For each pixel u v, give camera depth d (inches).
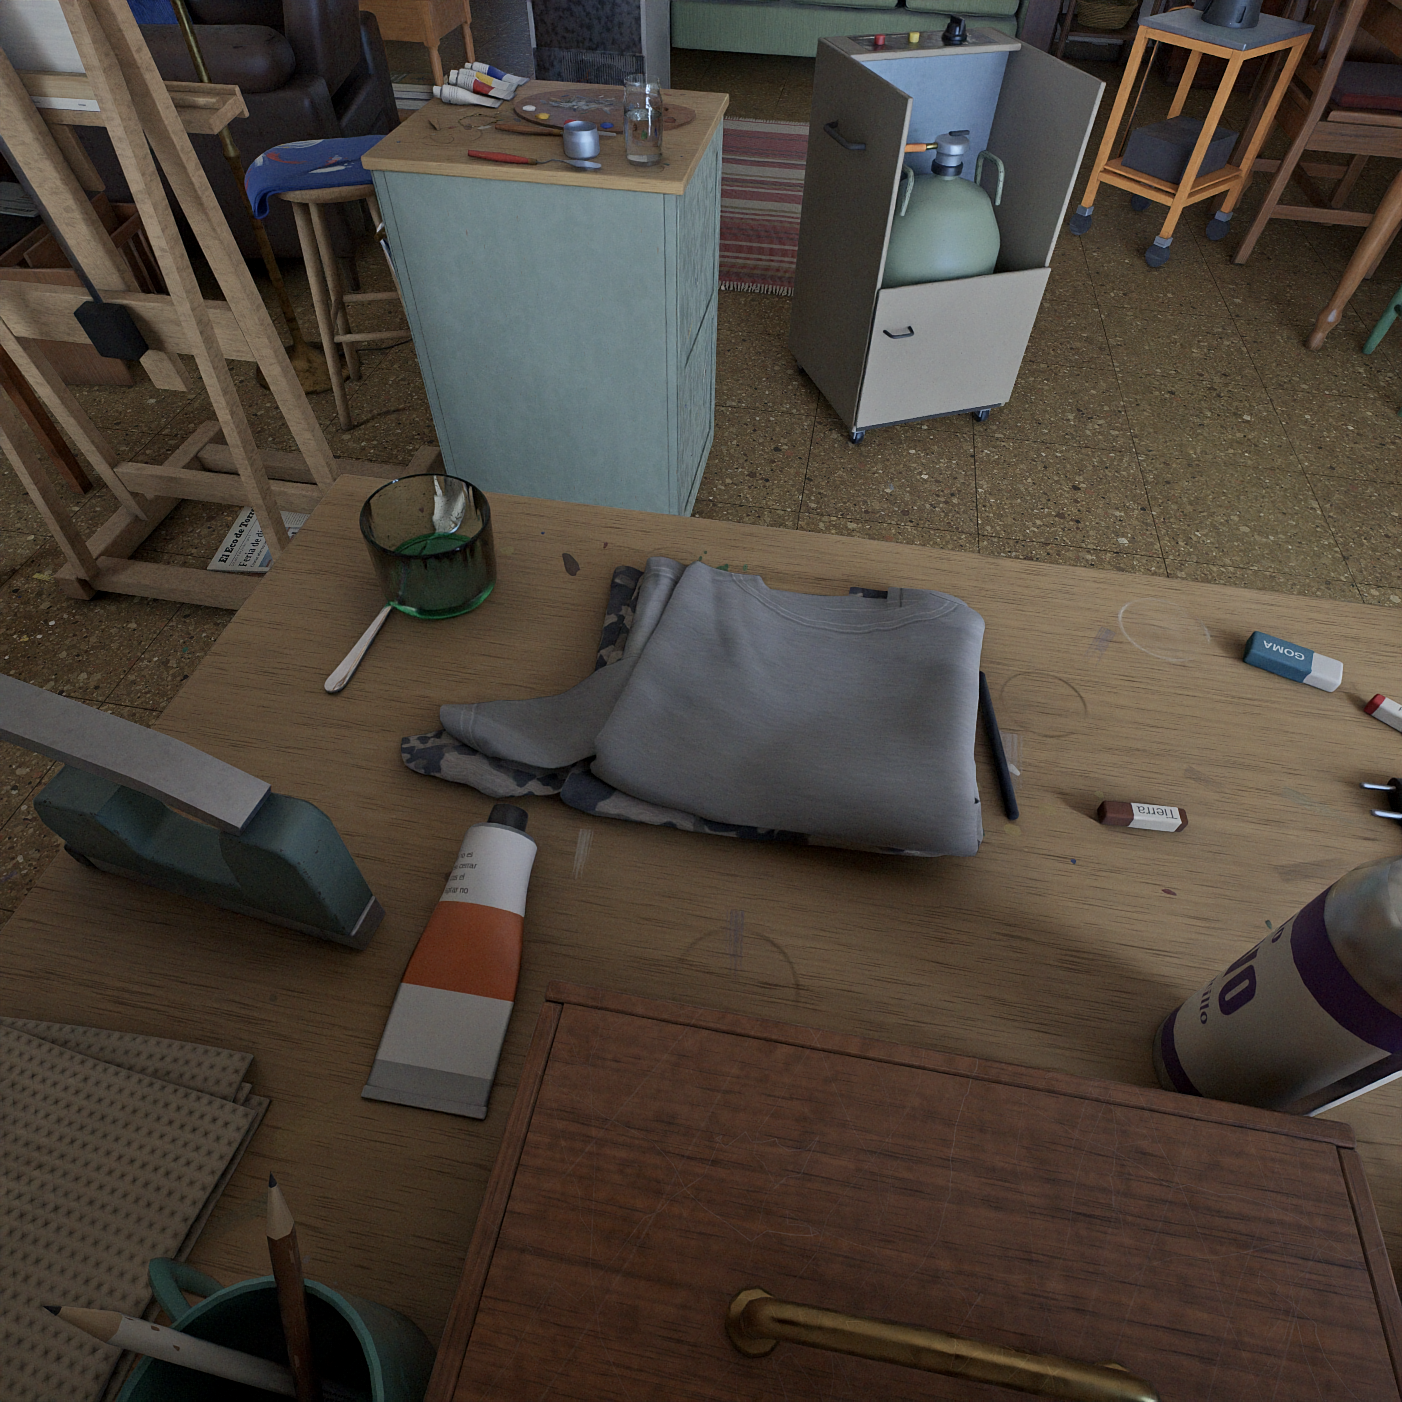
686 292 54.67
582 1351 10.15
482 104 54.06
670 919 17.29
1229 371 92.84
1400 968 10.39
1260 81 113.66
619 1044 12.45
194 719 20.38
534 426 60.78
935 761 17.95
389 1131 14.70
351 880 15.76
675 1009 12.79
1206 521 75.99
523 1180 11.30
